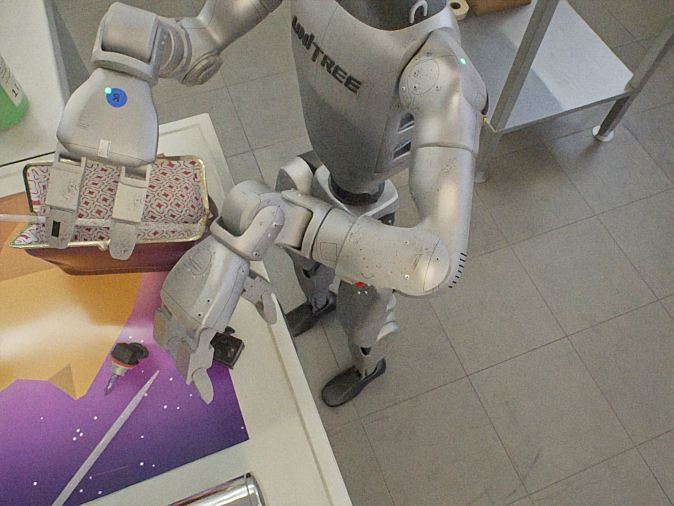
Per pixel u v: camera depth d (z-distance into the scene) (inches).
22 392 23.29
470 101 21.43
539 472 55.37
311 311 62.72
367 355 48.25
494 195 72.20
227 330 24.42
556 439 56.99
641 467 55.78
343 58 23.47
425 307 64.11
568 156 75.68
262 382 23.74
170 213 26.70
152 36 19.80
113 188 25.58
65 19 87.79
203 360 20.41
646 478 55.27
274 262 66.70
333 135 28.08
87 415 22.86
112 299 25.47
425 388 59.39
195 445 22.35
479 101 21.86
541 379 60.11
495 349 61.71
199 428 22.68
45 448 22.19
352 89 23.86
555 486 54.75
